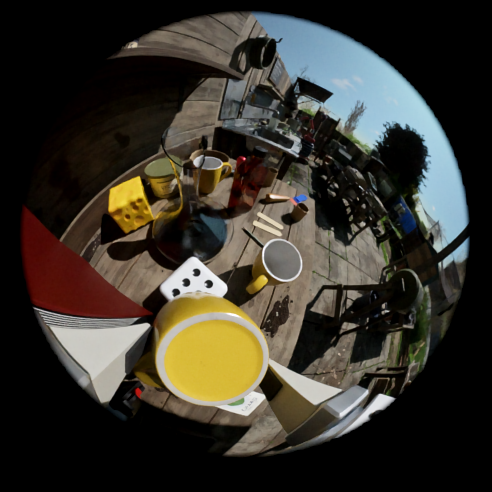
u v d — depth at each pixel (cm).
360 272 153.5
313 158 425.4
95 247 20.6
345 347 83.6
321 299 114.5
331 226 189.5
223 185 46.5
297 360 74.6
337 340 88.9
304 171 289.1
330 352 80.3
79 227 15.9
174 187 35.4
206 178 34.9
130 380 7.6
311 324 97.2
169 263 27.0
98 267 19.1
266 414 34.5
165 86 17.6
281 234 40.5
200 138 50.6
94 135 10.4
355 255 170.8
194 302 6.2
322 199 231.7
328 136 296.1
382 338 89.2
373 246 213.5
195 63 9.6
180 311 5.1
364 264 167.1
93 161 14.6
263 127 109.5
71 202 12.3
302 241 41.5
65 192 9.3
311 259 38.4
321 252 150.6
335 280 132.3
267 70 55.1
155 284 23.4
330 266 142.3
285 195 53.6
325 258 147.1
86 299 5.7
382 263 193.5
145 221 28.3
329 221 195.5
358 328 78.4
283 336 23.9
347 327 99.3
